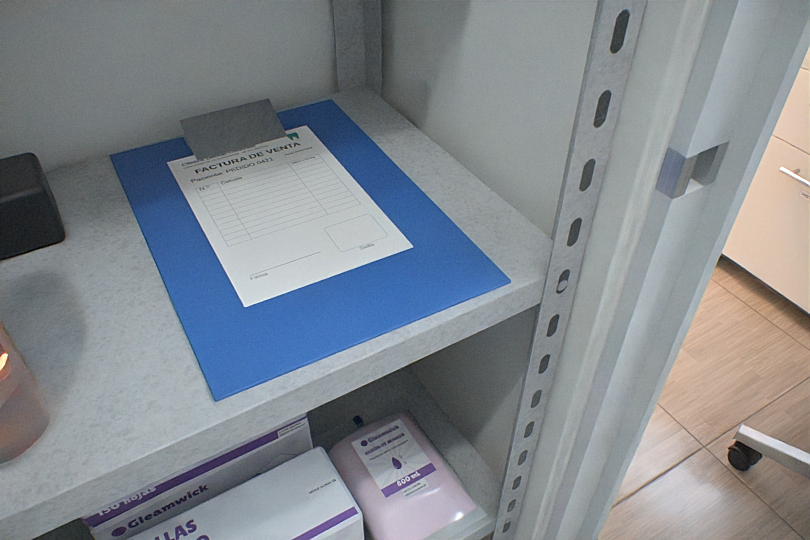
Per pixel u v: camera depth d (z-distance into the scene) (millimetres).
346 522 641
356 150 636
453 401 889
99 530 634
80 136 628
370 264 516
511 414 756
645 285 499
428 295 491
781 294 1789
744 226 1740
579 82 479
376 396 898
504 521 784
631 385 606
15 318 474
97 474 384
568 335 582
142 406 419
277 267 512
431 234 543
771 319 1734
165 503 665
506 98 560
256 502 653
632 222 478
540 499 742
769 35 390
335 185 593
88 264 517
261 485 667
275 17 661
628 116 435
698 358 1635
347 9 676
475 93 596
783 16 379
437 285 499
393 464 743
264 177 601
